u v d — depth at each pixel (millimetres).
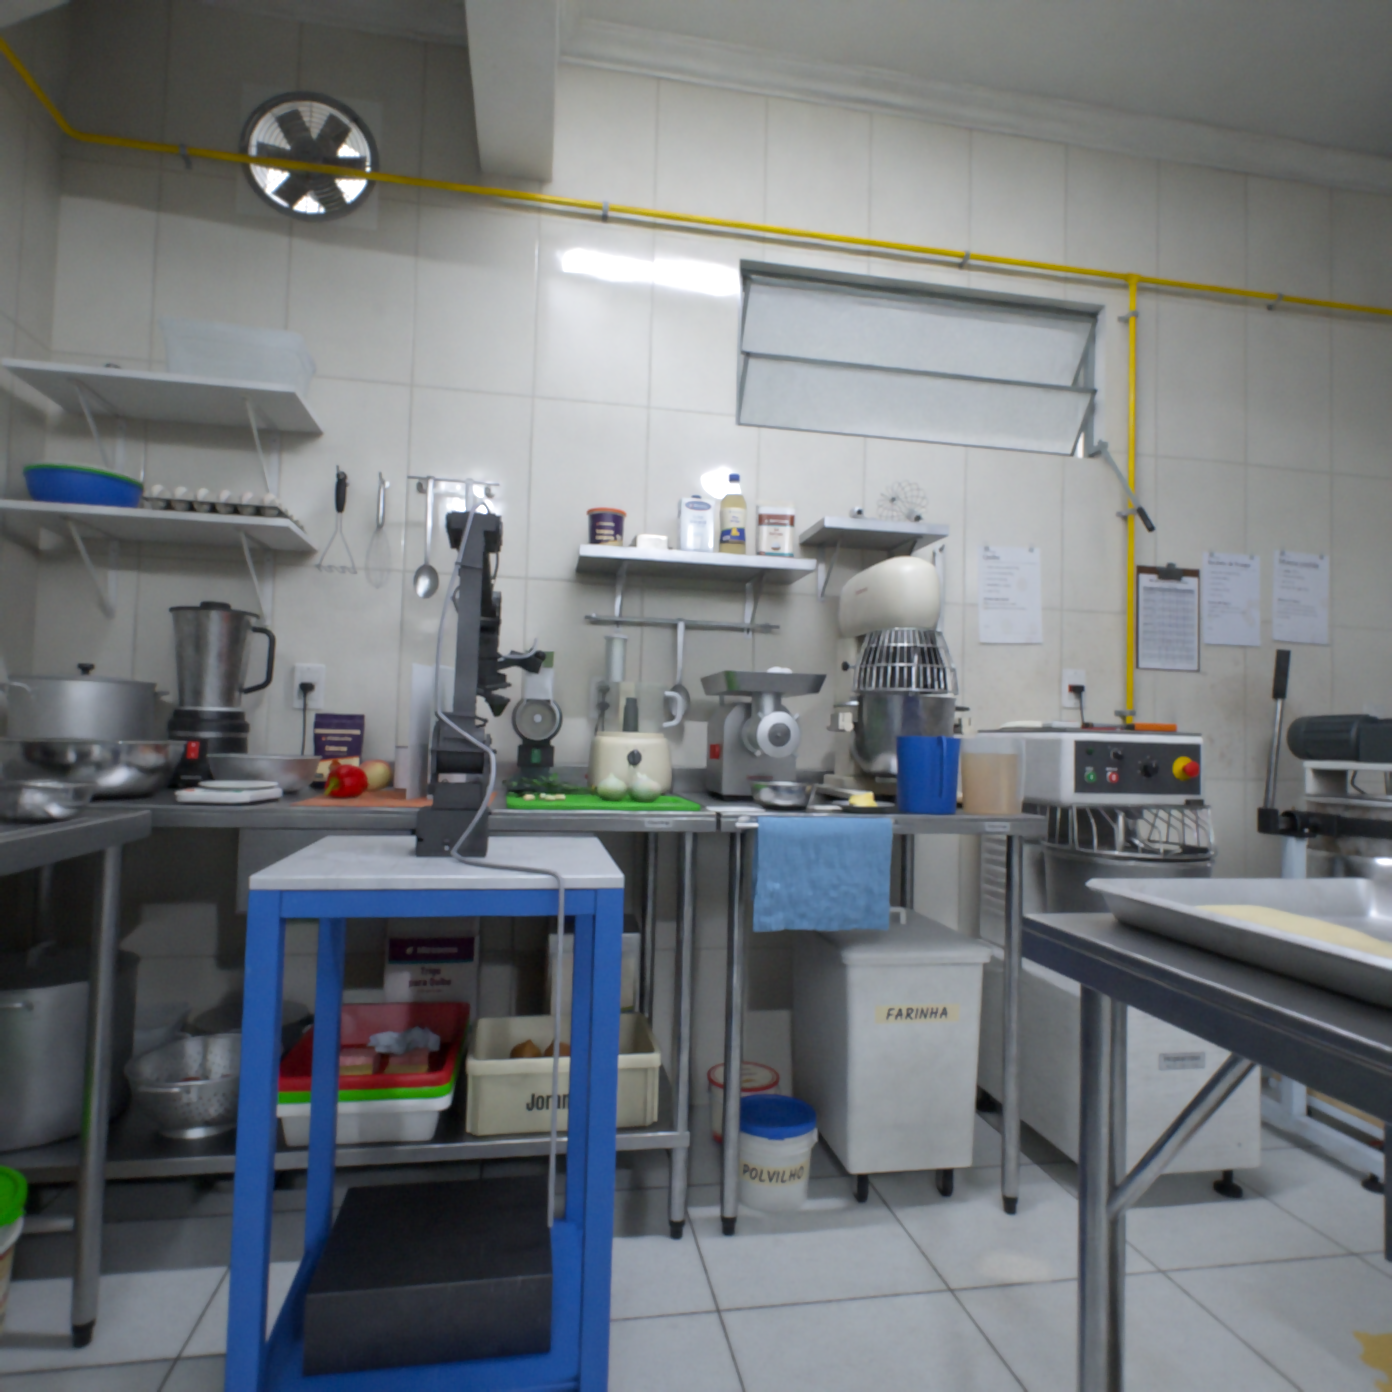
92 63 2325
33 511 2009
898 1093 1972
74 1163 1634
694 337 2590
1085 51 2562
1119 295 2848
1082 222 2834
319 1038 1420
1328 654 2940
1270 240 2959
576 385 2523
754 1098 2120
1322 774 2623
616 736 2240
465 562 1384
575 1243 1423
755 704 2154
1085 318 2823
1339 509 2968
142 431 2314
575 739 2486
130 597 2295
